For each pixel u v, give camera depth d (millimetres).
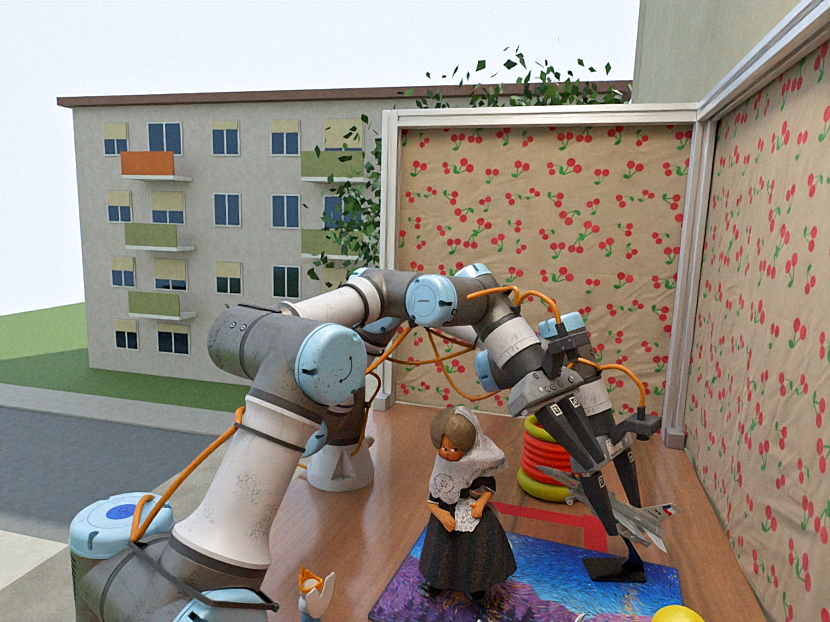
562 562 813
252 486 474
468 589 683
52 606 1738
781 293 750
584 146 1290
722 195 1122
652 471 1133
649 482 1083
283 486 494
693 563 825
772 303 780
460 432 690
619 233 1299
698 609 726
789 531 678
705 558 839
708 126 1178
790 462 691
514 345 692
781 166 785
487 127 1333
